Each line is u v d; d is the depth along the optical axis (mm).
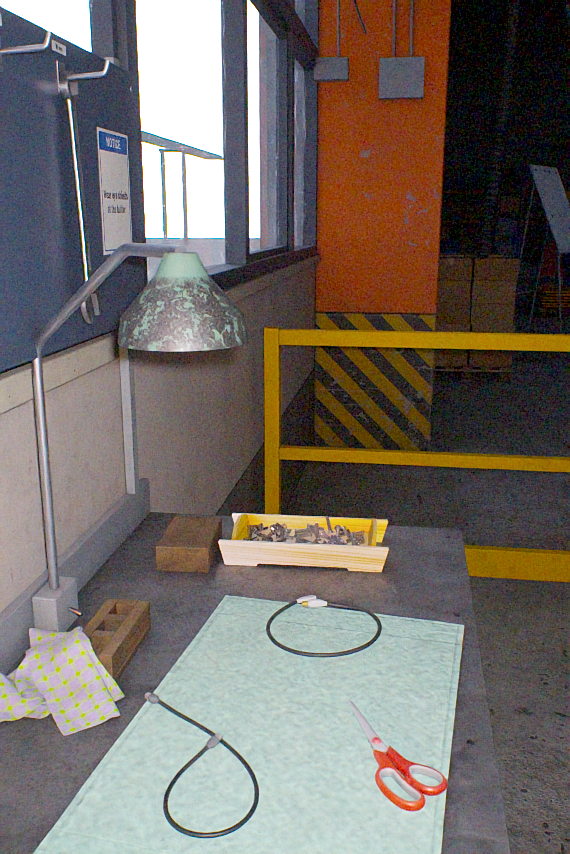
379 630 1266
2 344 1070
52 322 1128
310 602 1351
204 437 2502
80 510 1561
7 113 1059
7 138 1062
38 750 999
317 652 1215
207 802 903
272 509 3346
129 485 1676
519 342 3028
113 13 1656
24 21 1095
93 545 1480
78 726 1044
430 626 1292
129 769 958
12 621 1181
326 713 1065
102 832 860
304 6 4803
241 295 2797
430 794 909
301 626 1292
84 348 1466
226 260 2991
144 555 1576
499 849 842
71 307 1098
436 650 1220
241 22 2778
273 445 3275
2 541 1261
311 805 899
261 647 1230
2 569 1264
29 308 1141
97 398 1625
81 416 1548
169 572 1500
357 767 961
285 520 1651
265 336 3167
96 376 1615
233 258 2985
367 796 913
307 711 1071
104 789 925
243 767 961
